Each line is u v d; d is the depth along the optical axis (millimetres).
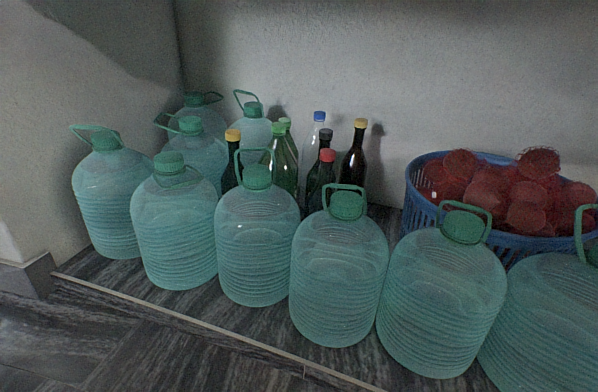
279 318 714
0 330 747
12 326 753
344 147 1022
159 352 701
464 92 843
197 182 641
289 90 993
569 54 755
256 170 643
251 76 1013
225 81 1051
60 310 781
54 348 710
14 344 721
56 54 720
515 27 756
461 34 789
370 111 942
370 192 1069
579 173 855
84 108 797
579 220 520
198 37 1010
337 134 1009
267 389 647
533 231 608
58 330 741
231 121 1116
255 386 651
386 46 851
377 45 856
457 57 813
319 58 919
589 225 679
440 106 877
